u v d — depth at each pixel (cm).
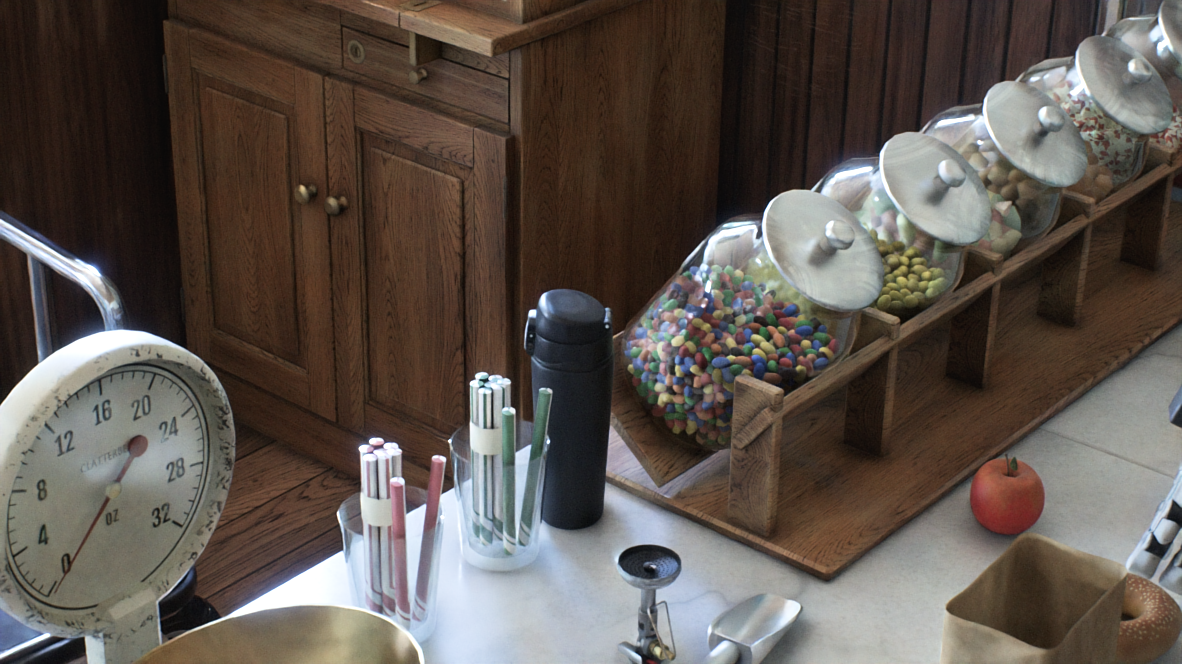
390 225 332.4
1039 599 154.8
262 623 139.5
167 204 376.7
